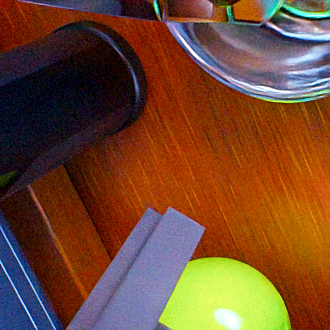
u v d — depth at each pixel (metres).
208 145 0.361
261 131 0.349
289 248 0.369
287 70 0.290
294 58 0.295
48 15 0.361
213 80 0.346
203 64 0.280
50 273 0.387
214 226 0.378
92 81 0.325
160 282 0.083
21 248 0.383
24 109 0.290
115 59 0.342
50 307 0.385
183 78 0.351
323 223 0.357
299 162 0.348
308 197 0.354
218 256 0.384
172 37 0.345
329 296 0.372
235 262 0.357
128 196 0.388
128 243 0.087
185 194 0.376
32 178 0.302
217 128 0.356
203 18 0.241
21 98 0.291
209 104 0.352
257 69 0.288
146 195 0.384
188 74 0.349
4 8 0.368
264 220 0.367
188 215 0.381
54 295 0.392
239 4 0.239
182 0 0.237
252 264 0.380
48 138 0.299
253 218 0.369
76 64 0.322
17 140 0.284
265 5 0.236
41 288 0.383
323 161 0.344
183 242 0.091
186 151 0.366
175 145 0.367
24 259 0.377
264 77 0.284
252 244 0.375
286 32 0.302
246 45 0.296
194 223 0.095
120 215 0.395
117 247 0.404
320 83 0.271
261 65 0.291
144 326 0.077
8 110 0.284
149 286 0.082
